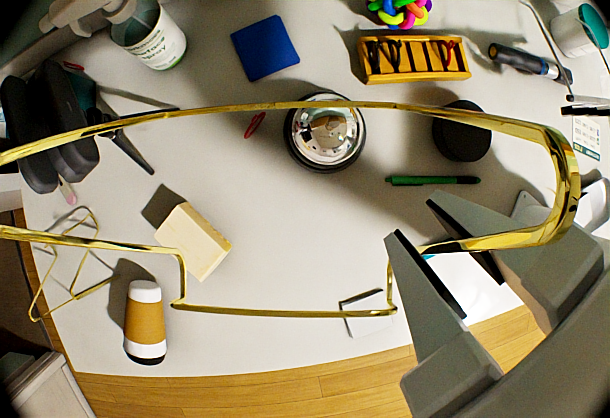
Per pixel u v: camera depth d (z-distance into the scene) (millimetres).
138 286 359
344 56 372
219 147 380
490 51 368
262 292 407
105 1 182
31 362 1163
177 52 331
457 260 416
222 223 392
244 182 387
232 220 392
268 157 385
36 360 1160
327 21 364
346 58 373
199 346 413
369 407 1413
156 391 1345
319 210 397
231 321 410
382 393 1404
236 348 416
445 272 418
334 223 400
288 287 407
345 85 378
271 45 360
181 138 375
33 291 1238
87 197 376
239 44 357
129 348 344
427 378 52
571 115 303
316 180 392
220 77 368
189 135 375
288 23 362
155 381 1336
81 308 397
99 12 297
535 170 407
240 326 411
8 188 458
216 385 1351
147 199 382
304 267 405
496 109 391
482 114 55
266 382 1359
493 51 361
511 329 1409
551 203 416
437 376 51
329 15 363
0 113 228
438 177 391
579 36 312
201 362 417
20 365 1066
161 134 373
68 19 171
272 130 381
